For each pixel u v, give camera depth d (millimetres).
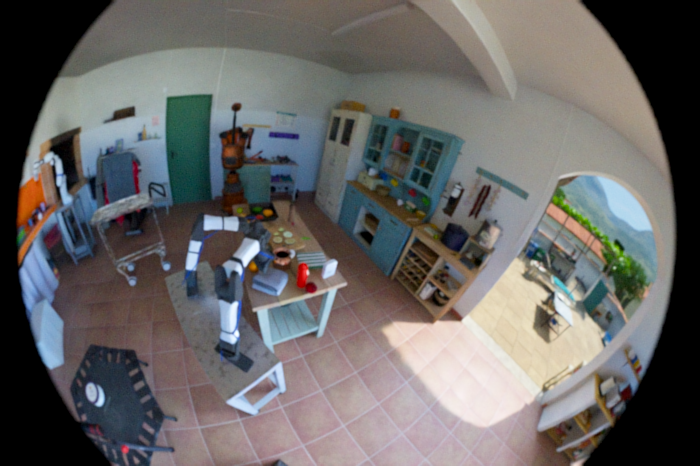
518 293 2955
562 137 906
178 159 2466
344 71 3100
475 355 1705
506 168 1518
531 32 353
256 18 1068
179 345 1115
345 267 2634
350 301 2147
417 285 2300
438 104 2002
